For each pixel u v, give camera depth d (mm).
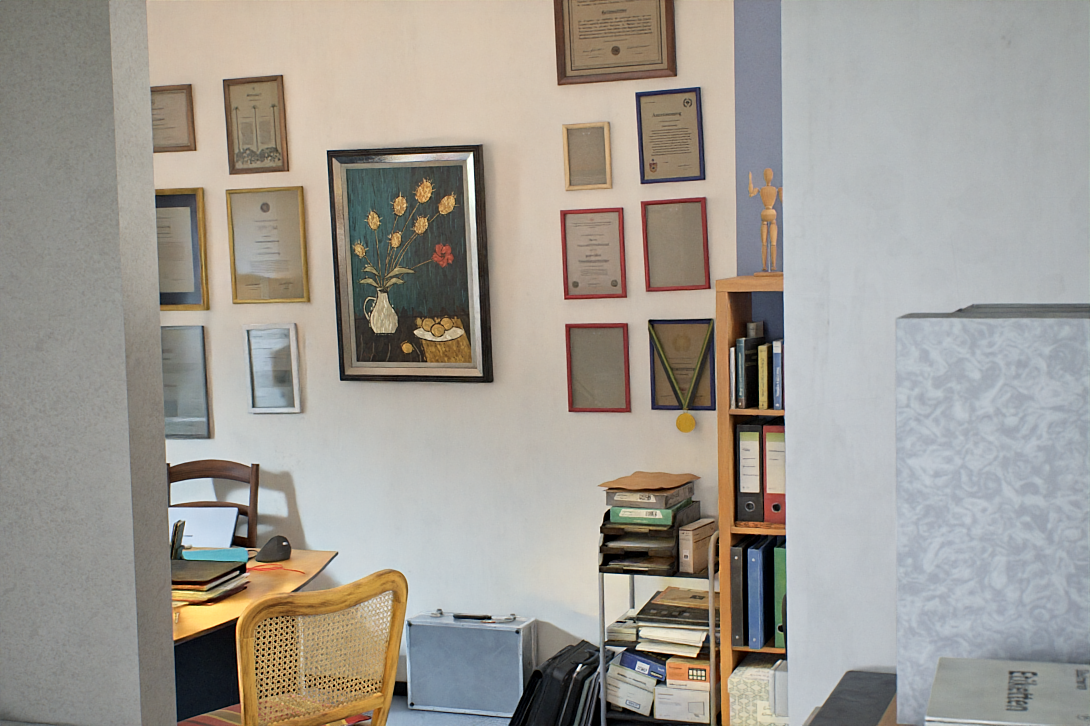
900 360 1424
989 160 2519
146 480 3140
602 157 6062
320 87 6433
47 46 3070
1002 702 1251
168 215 6701
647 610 5836
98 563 3134
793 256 2634
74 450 3129
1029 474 1394
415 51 6285
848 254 2604
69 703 3184
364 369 6437
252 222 6573
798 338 2643
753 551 5306
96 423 3107
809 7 2591
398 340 6381
